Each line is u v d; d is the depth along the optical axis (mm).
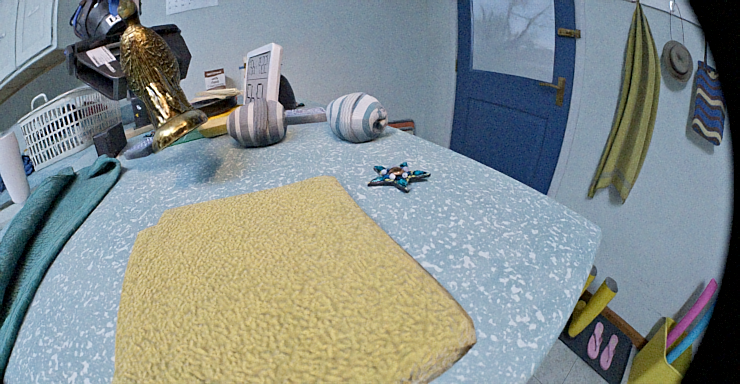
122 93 139
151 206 172
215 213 140
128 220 152
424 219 151
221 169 239
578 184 800
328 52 1257
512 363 59
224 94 497
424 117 1781
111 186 210
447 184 193
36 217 110
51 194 154
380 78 1474
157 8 729
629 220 527
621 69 434
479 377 59
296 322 76
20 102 397
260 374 57
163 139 144
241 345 66
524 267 103
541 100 910
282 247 114
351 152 267
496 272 104
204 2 835
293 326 75
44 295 61
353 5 1178
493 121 1245
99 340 58
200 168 246
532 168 1071
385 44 1380
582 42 570
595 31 481
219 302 82
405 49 1456
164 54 142
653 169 385
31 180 314
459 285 101
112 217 154
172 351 58
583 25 524
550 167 954
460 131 1507
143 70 130
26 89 405
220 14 908
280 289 90
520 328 72
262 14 1004
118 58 168
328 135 332
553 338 64
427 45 1511
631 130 439
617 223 595
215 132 359
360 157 252
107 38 133
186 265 99
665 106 264
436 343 64
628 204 532
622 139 480
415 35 1438
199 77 1008
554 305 76
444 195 177
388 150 270
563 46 682
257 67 408
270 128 277
